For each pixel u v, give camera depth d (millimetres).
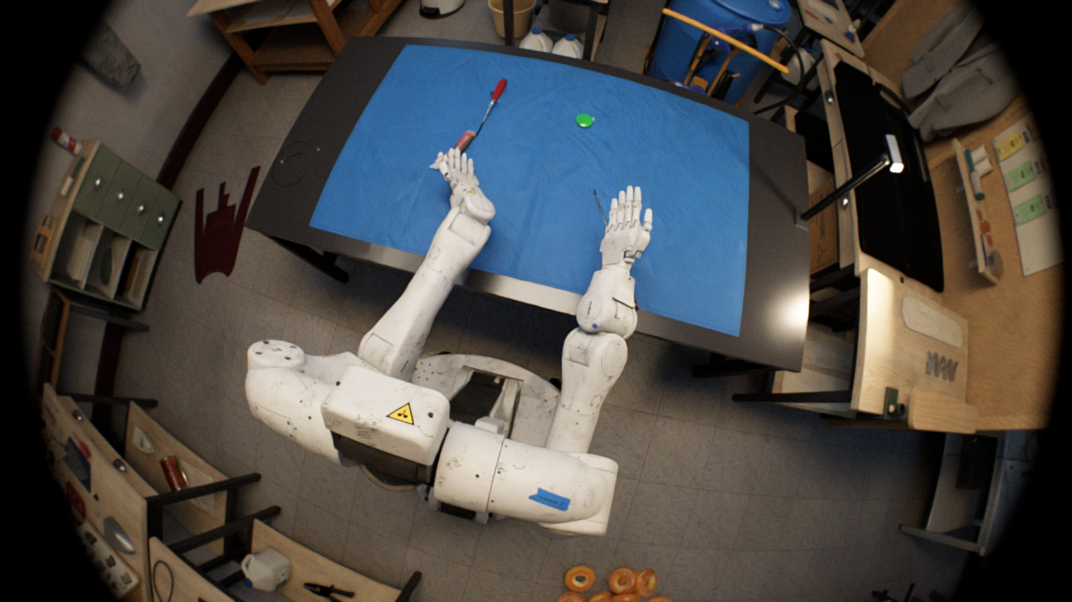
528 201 1053
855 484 1569
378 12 1894
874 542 1470
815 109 2125
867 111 1217
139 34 1101
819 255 1491
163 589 623
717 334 985
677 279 1015
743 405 1679
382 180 1062
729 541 1522
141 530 671
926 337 851
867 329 853
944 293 1044
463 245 796
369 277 1777
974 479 1187
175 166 1858
